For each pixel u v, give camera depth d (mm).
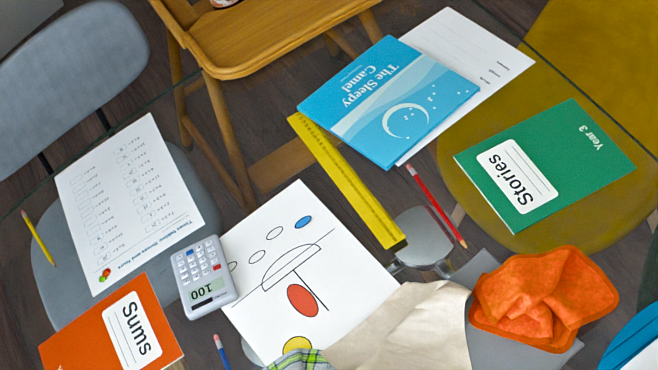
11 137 1383
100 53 1405
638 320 1096
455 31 1317
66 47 1334
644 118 1562
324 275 1133
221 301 1105
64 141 2220
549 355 1080
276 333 1100
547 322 1072
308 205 1180
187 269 1130
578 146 1209
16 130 1382
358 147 1207
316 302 1117
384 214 1168
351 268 1137
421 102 1240
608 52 1558
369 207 1174
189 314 1097
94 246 1168
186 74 2294
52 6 2490
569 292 1104
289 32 1306
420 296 1112
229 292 1109
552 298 1083
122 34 1405
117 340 1097
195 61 2316
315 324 1104
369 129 1221
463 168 1195
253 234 1163
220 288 1112
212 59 1290
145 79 2300
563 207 1167
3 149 1385
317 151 1217
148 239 1168
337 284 1127
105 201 1201
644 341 1084
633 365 1046
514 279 1080
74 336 1102
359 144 1209
